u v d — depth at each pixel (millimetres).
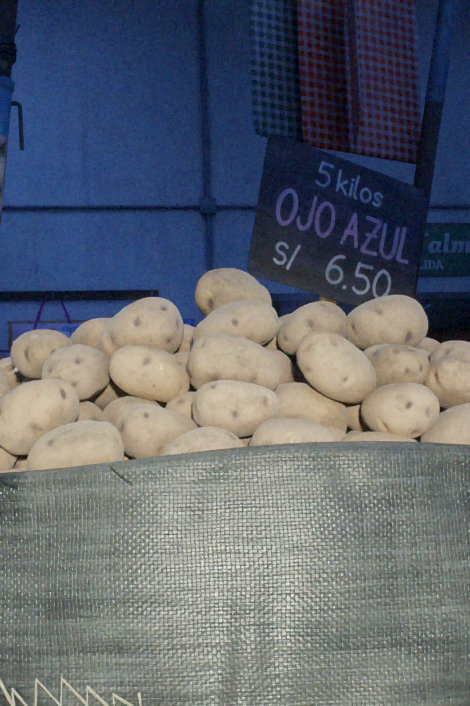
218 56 9641
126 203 9389
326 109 2054
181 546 922
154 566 919
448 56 2120
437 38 2124
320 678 913
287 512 927
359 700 915
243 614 916
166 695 909
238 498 929
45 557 938
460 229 9647
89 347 1070
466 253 9624
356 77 1908
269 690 908
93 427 974
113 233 9345
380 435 1003
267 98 2030
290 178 1894
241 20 9705
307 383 1056
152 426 975
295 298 9655
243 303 1092
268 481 930
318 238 1914
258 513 927
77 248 9297
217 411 978
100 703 914
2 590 945
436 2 9914
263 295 1191
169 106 9538
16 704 928
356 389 1024
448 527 949
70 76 9483
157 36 9608
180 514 925
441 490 954
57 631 926
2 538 951
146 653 912
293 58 2071
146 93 9532
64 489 942
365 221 1962
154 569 918
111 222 9355
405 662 925
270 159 1877
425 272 9564
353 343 1157
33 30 9503
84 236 9316
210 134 9543
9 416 994
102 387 1064
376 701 917
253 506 928
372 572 928
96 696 912
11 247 9242
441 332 11636
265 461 932
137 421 976
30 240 9266
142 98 9523
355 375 1019
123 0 9620
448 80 9829
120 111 9488
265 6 2055
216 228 9441
